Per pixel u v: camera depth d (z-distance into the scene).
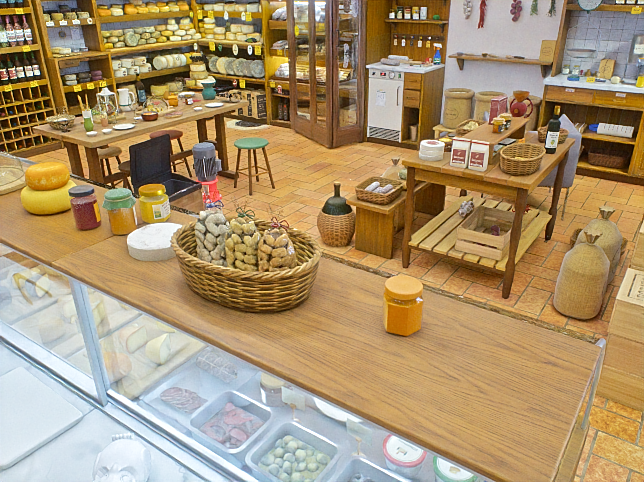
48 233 1.252
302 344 0.867
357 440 1.238
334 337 0.883
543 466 0.648
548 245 4.039
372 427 1.358
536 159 3.092
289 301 0.938
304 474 1.175
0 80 5.769
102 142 3.980
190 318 0.936
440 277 3.629
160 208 1.278
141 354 1.600
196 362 1.535
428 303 0.971
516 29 5.654
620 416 2.480
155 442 1.215
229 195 5.021
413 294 0.849
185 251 1.068
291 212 4.648
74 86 6.230
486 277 3.624
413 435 0.696
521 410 0.732
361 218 3.867
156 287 1.030
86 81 6.375
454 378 0.791
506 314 3.229
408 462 1.191
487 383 0.781
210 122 7.527
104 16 6.496
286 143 6.552
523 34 5.633
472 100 6.198
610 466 2.230
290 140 6.671
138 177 3.624
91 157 4.196
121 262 1.122
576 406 0.738
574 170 4.229
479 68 6.020
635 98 4.865
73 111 6.499
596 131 5.363
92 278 1.063
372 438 1.326
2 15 5.833
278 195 5.009
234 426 1.304
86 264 1.115
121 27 7.017
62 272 1.110
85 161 5.988
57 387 1.384
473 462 0.656
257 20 7.496
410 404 0.744
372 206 3.644
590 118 5.551
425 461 1.262
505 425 0.708
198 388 1.491
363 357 0.836
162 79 7.741
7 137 5.884
